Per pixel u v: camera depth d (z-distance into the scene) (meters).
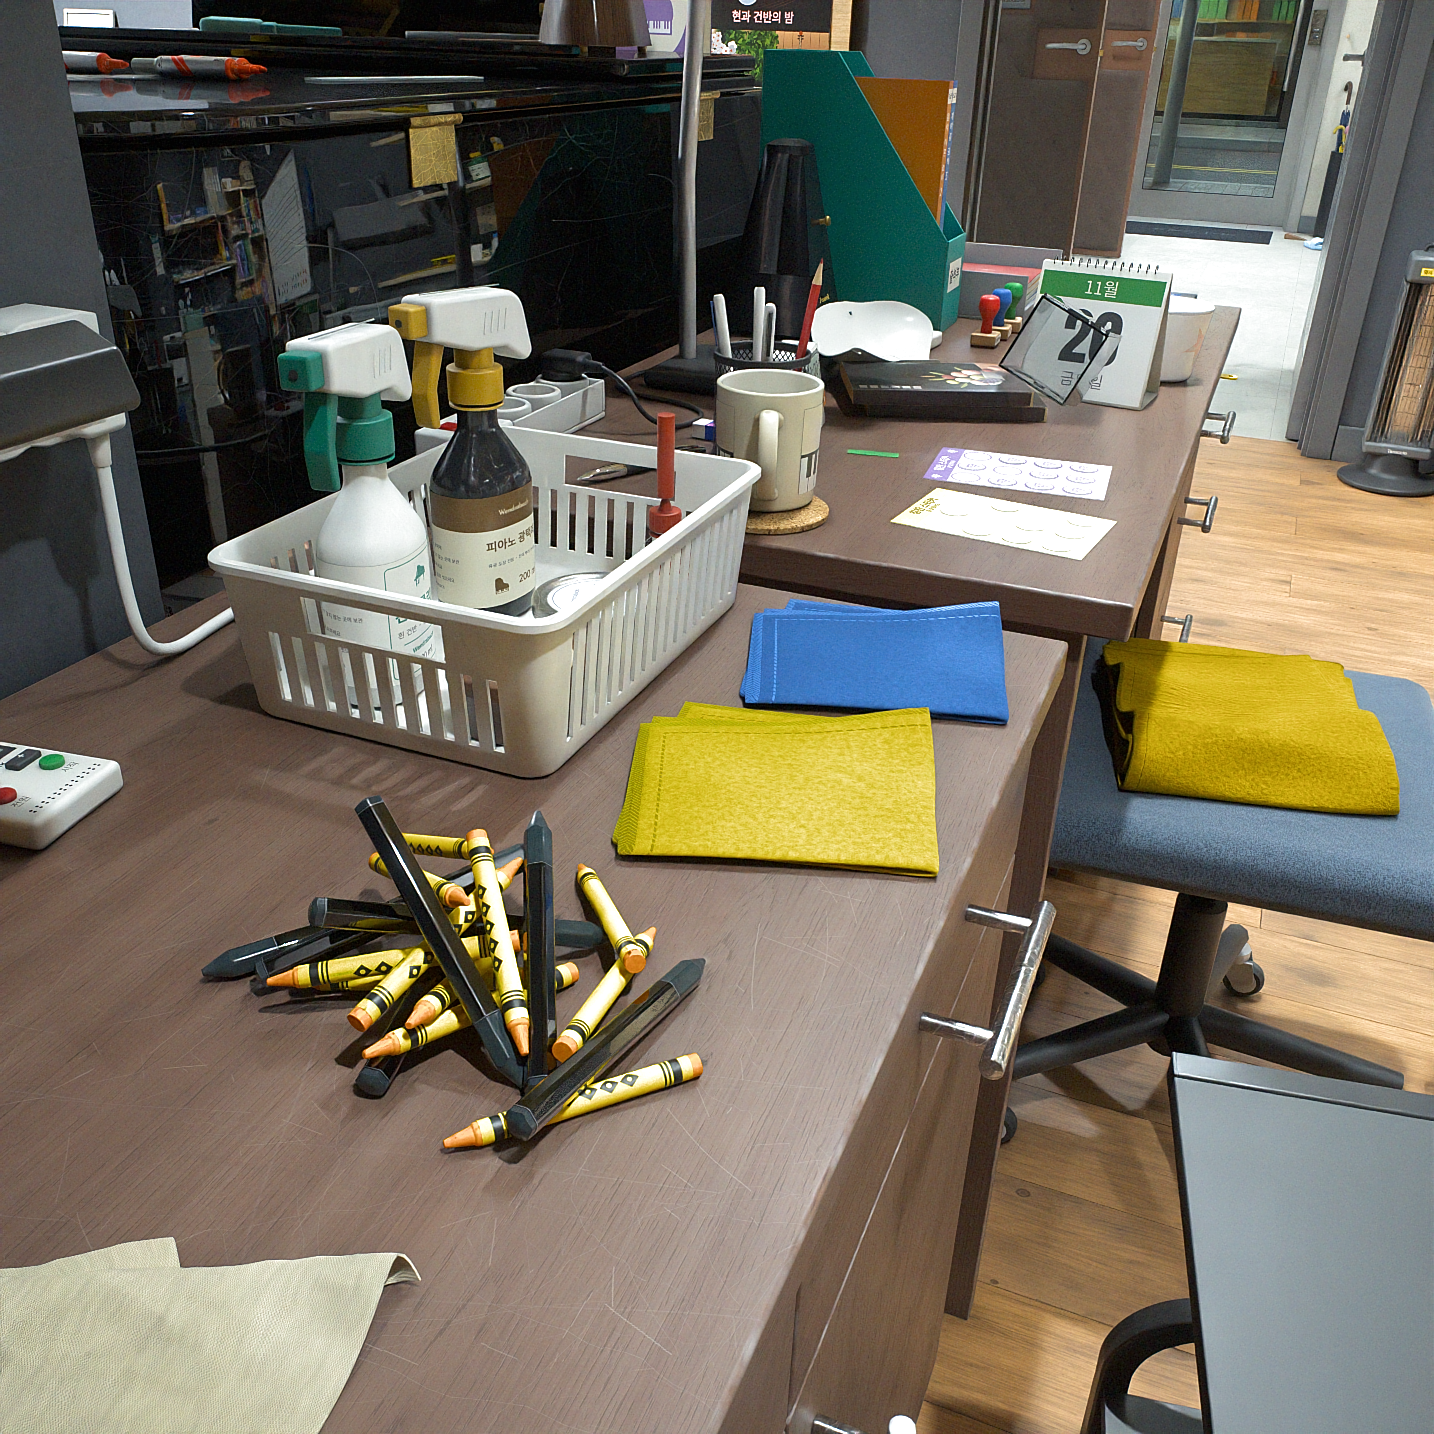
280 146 0.995
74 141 0.697
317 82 1.285
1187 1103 0.749
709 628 0.817
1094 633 0.911
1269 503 3.465
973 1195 1.185
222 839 0.597
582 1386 0.364
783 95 1.611
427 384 0.720
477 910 0.495
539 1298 0.388
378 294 1.140
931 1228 0.875
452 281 1.237
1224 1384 0.594
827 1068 0.476
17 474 0.706
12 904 0.550
